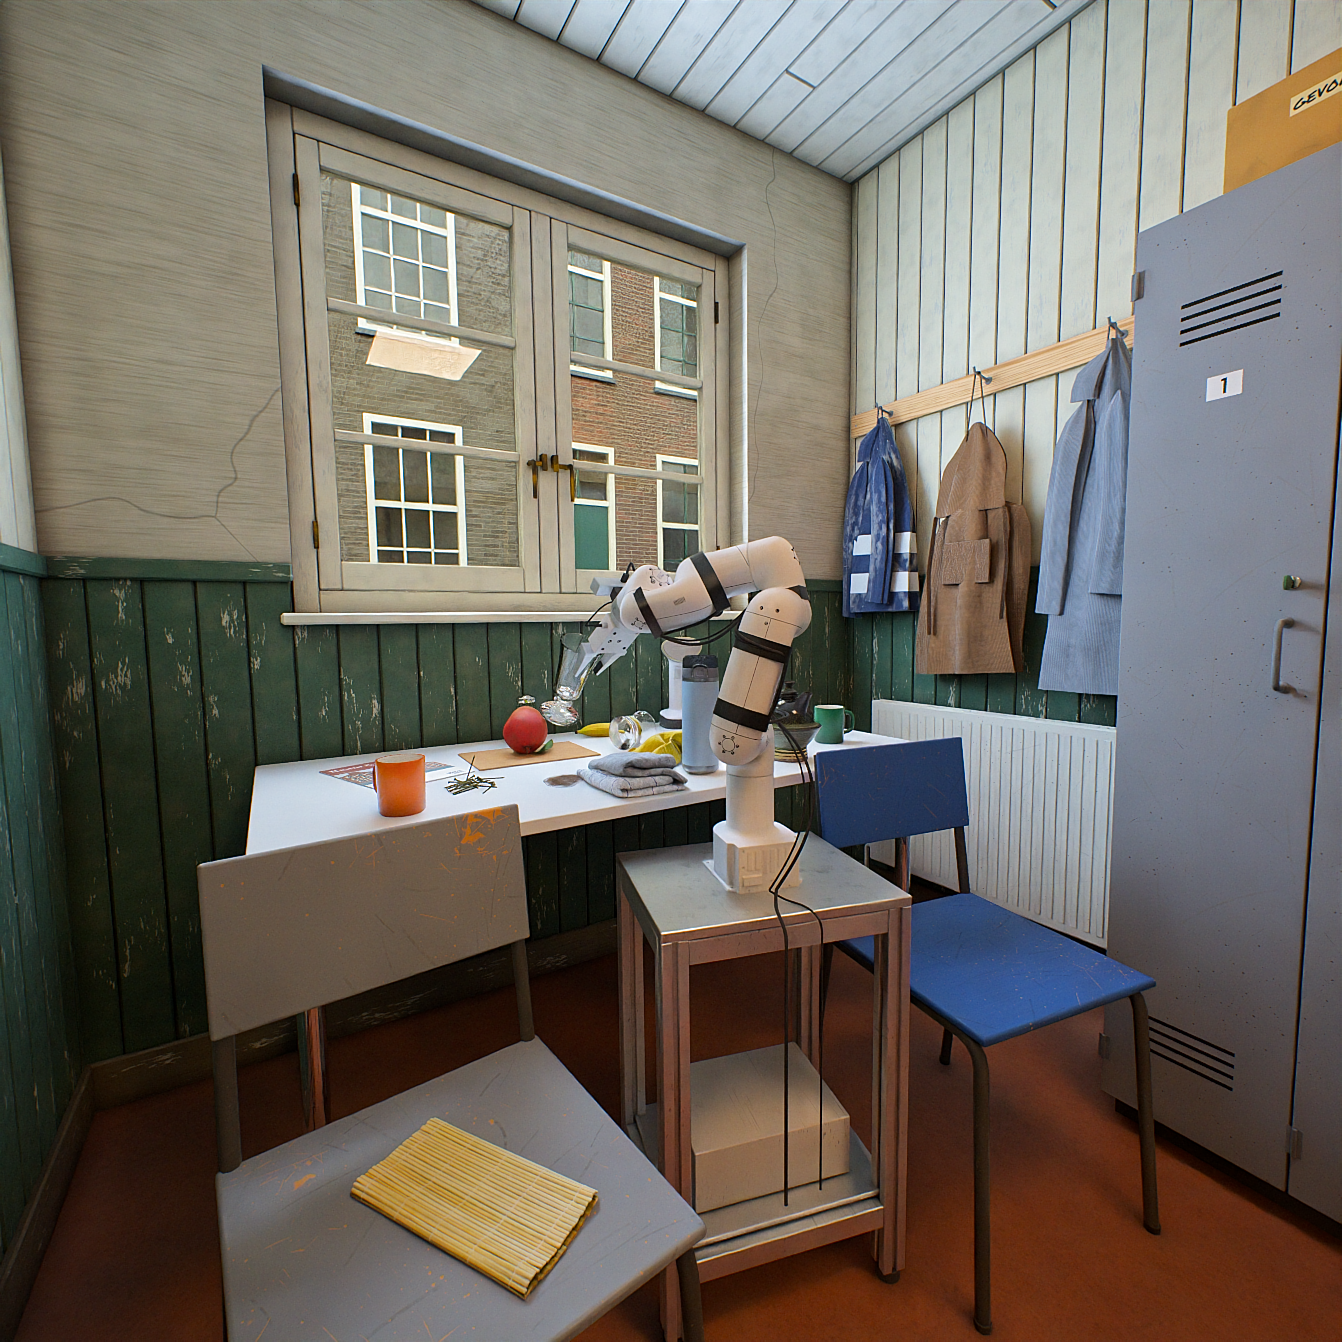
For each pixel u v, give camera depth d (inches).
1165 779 49.16
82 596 54.33
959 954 47.11
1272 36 56.43
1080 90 69.51
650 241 84.04
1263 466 43.39
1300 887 42.94
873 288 93.97
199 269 56.96
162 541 56.80
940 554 83.78
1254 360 43.49
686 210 82.07
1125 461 62.89
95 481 54.24
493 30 68.56
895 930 39.17
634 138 77.74
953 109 81.98
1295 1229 44.48
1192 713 47.49
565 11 68.45
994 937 49.54
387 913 33.47
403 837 34.24
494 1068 35.67
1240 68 58.34
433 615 67.78
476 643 71.69
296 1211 27.12
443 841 35.46
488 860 36.88
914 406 88.33
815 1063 51.55
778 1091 44.50
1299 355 41.60
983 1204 38.20
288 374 64.21
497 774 55.81
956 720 82.48
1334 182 39.85
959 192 81.89
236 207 58.06
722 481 92.33
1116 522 64.01
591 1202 27.20
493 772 56.58
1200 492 46.38
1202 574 46.54
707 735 54.29
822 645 99.25
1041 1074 59.82
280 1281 24.23
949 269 83.62
